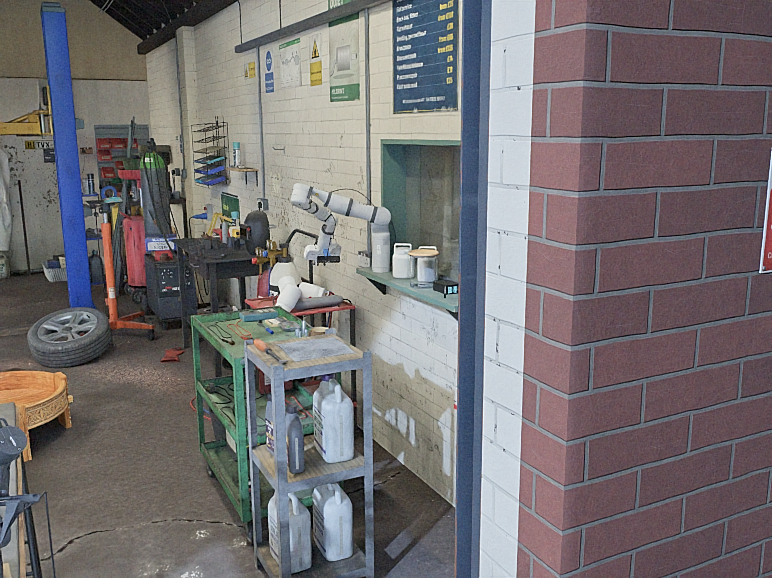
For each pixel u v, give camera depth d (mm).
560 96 1039
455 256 4425
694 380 1211
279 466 2567
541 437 1158
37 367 5568
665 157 1090
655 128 1070
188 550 3114
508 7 1124
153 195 6918
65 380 4367
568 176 1041
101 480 3748
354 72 3951
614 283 1090
